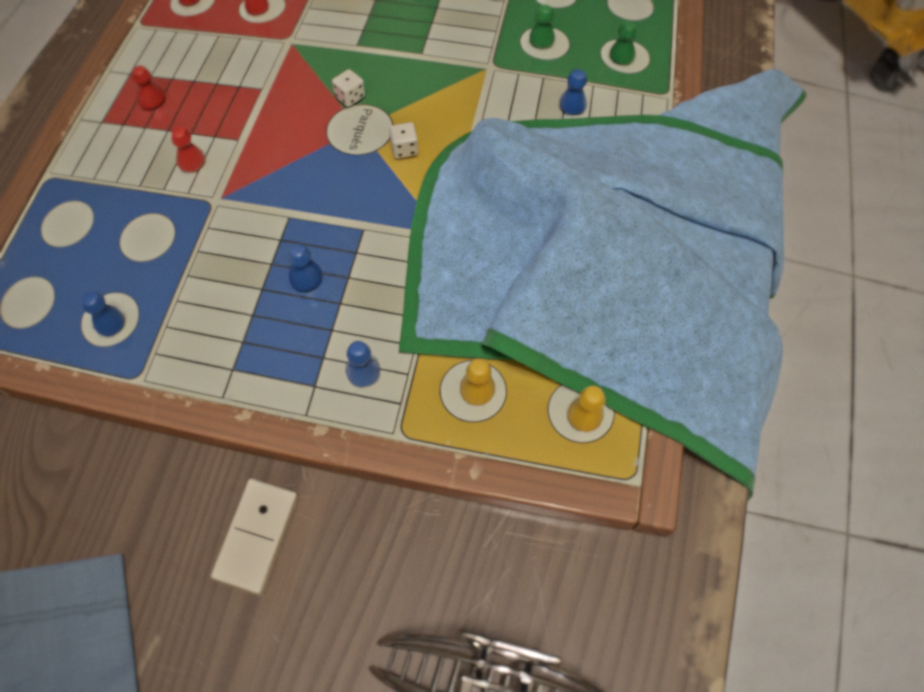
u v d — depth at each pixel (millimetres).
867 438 799
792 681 684
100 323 365
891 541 745
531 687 310
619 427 352
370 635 320
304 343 373
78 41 496
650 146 414
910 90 1052
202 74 461
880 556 738
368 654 316
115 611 321
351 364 351
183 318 380
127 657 312
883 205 950
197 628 320
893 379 833
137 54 471
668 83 456
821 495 770
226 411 353
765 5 511
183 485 351
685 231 391
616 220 358
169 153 431
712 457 344
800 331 862
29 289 388
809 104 1033
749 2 512
